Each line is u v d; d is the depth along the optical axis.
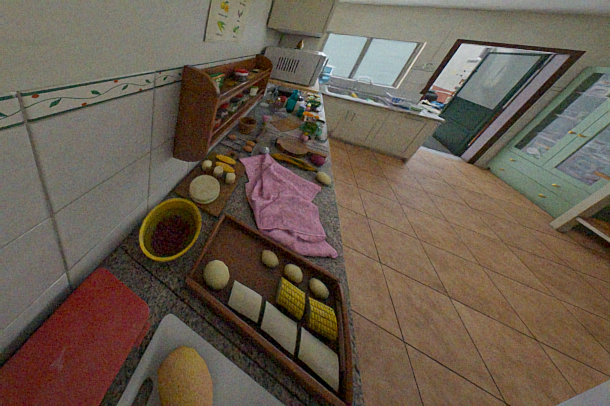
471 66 3.346
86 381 0.282
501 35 2.003
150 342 0.347
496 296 1.039
